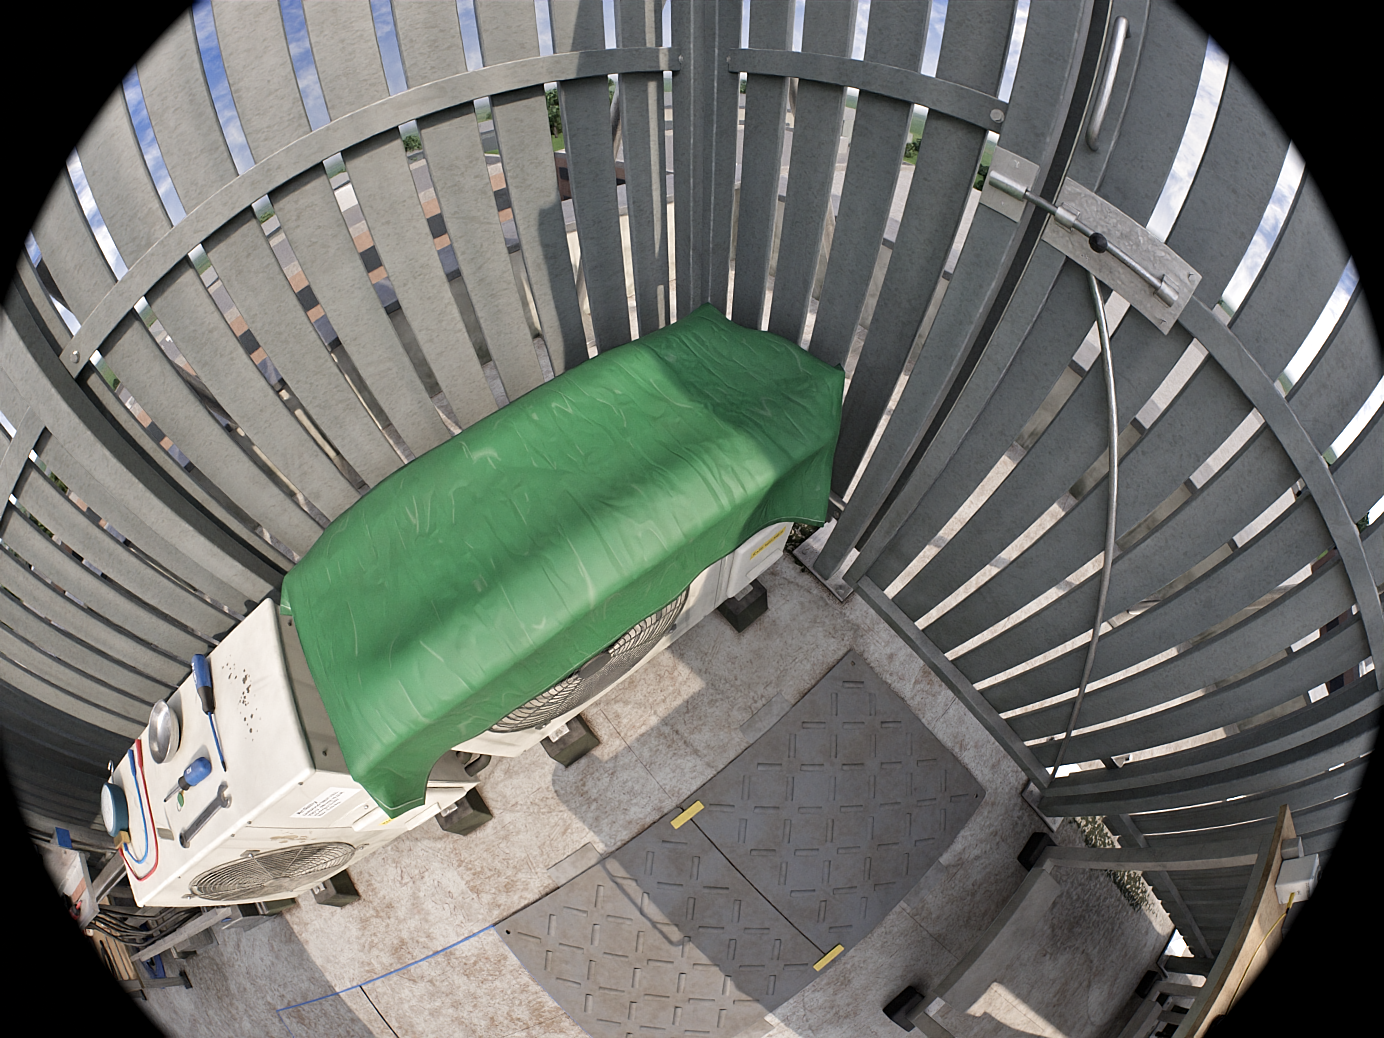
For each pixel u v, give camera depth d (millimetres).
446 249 1403
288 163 250
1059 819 756
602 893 771
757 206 698
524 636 446
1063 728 686
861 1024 546
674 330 688
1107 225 230
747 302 907
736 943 705
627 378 636
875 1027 534
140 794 234
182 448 371
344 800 452
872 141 440
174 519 359
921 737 945
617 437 587
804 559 1201
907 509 785
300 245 362
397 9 178
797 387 624
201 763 293
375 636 431
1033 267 344
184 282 242
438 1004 547
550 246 666
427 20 220
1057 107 176
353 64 212
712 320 705
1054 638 635
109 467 220
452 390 749
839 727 974
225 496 1088
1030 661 1029
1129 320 291
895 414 666
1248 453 201
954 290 447
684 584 660
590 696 855
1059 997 425
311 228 357
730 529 624
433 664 411
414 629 431
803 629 1115
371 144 329
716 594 955
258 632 429
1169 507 941
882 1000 580
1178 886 369
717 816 874
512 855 813
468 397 787
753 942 705
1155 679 434
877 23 271
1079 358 1065
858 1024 548
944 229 460
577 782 918
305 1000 412
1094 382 380
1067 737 658
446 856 792
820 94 431
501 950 672
